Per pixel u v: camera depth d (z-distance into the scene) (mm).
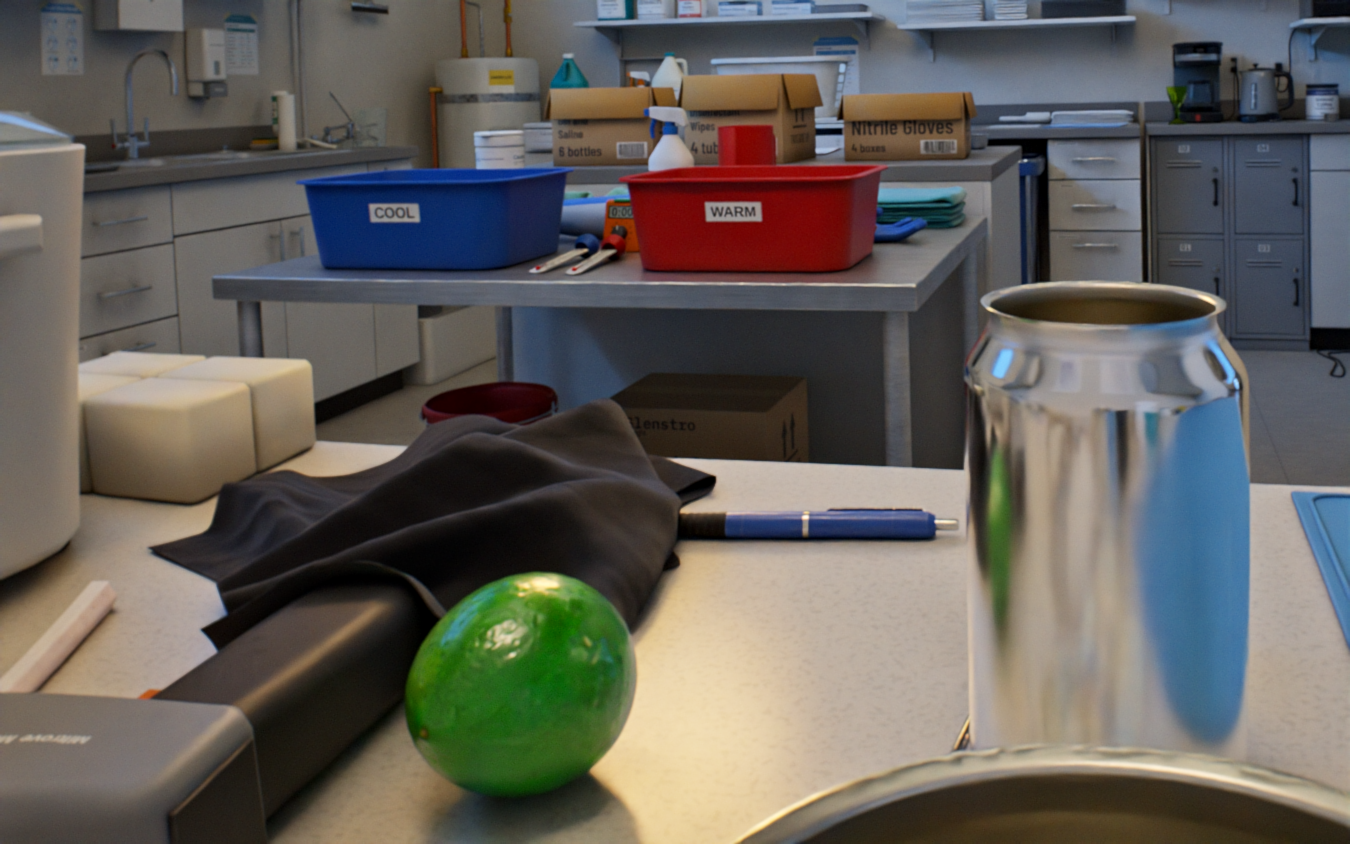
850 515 453
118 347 3011
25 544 392
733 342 2731
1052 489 251
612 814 280
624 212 2108
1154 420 246
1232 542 257
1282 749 300
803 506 491
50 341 407
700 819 278
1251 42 5075
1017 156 3202
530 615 281
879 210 2096
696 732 318
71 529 420
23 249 376
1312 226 4612
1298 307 4652
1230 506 256
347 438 3758
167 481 497
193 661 352
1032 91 5273
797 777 296
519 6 5755
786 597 404
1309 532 442
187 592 405
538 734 268
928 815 88
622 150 2853
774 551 444
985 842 91
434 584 401
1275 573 413
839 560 434
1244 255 4684
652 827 275
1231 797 86
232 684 270
